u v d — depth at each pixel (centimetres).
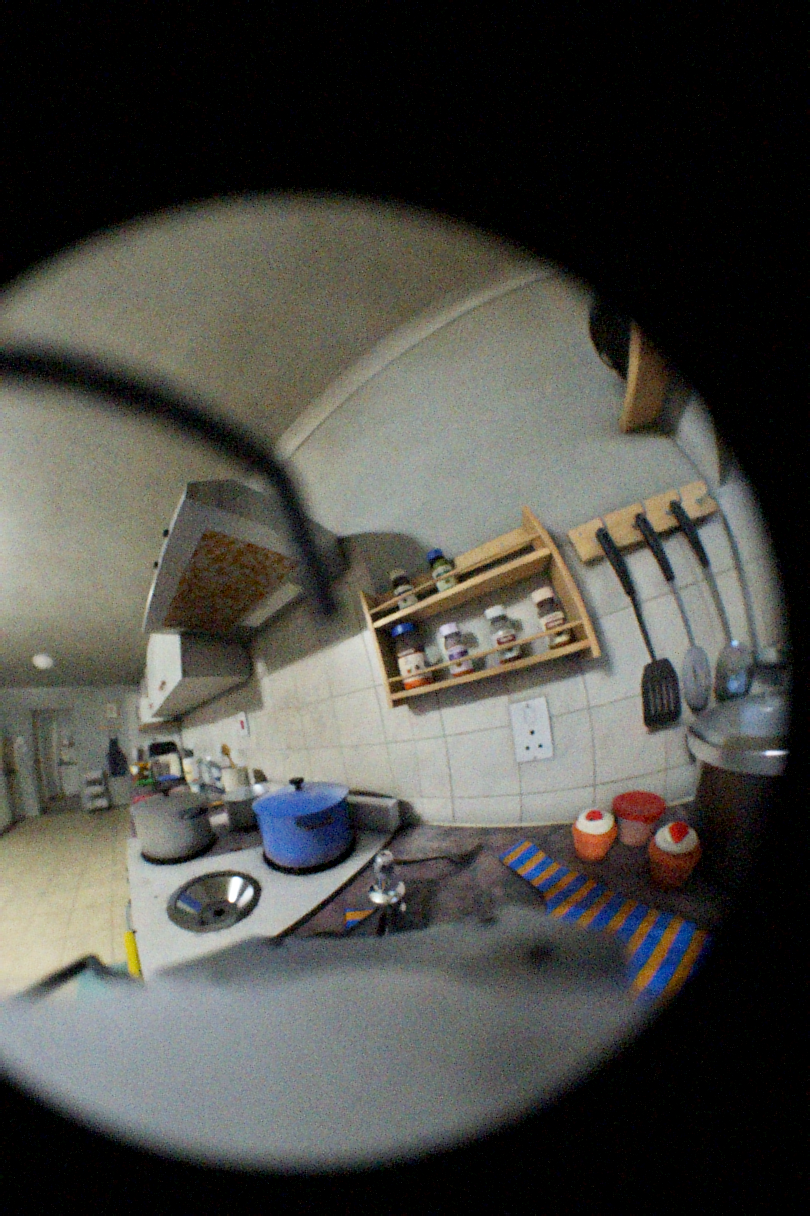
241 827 68.6
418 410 35.0
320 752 71.6
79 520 78.7
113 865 141.4
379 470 49.1
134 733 325.3
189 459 73.5
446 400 28.3
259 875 36.9
